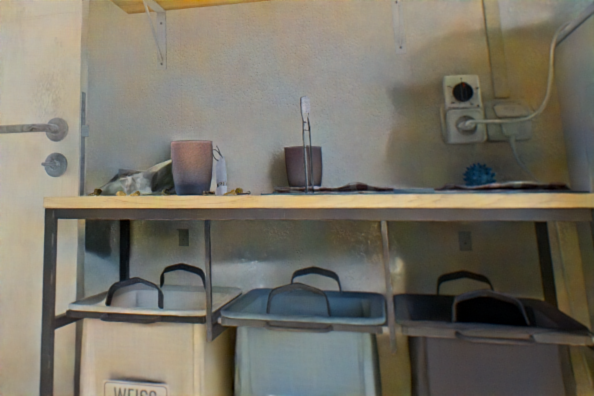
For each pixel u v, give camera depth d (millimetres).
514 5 1459
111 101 1710
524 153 1393
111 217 1204
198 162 1237
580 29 1172
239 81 1616
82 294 1458
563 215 986
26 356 1440
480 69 1453
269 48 1610
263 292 1427
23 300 1470
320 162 1437
